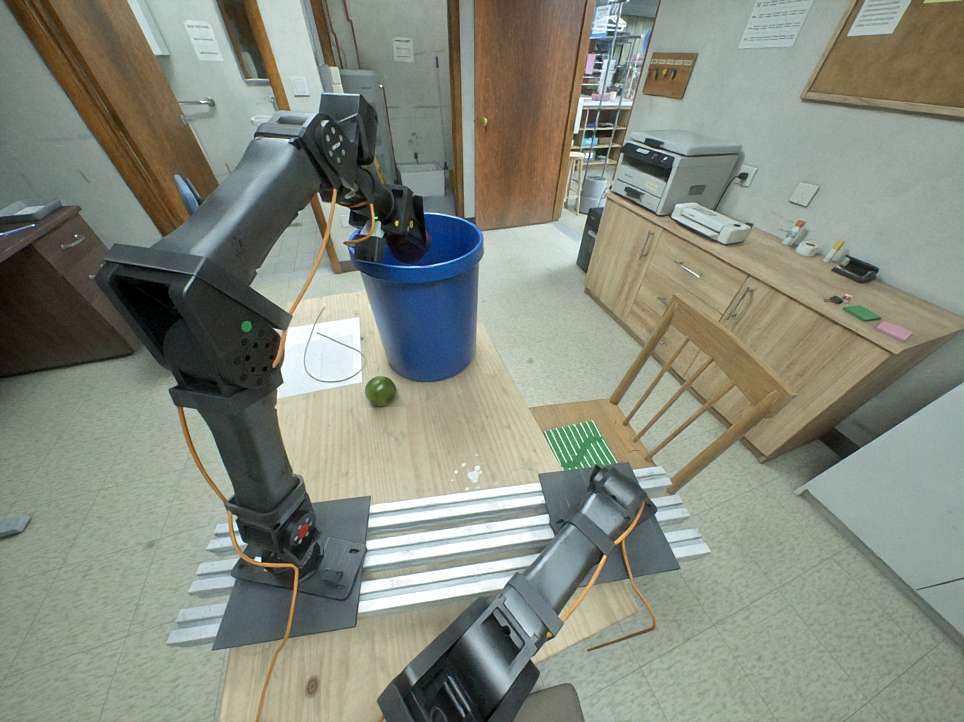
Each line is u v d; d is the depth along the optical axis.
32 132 1.651
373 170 3.757
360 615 0.467
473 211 3.382
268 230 0.308
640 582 1.152
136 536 1.211
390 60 3.542
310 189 0.348
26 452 1.444
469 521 0.588
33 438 1.496
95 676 0.935
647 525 0.551
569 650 1.013
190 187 1.528
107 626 1.019
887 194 1.228
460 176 3.096
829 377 1.172
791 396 0.637
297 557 0.424
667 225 1.672
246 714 0.410
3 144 1.643
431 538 0.533
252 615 0.448
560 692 0.636
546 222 3.601
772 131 1.528
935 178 1.113
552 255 3.035
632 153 1.764
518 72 2.595
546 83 2.715
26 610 1.039
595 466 0.533
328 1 3.111
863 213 1.301
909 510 1.053
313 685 0.432
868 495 1.148
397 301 0.654
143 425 1.567
